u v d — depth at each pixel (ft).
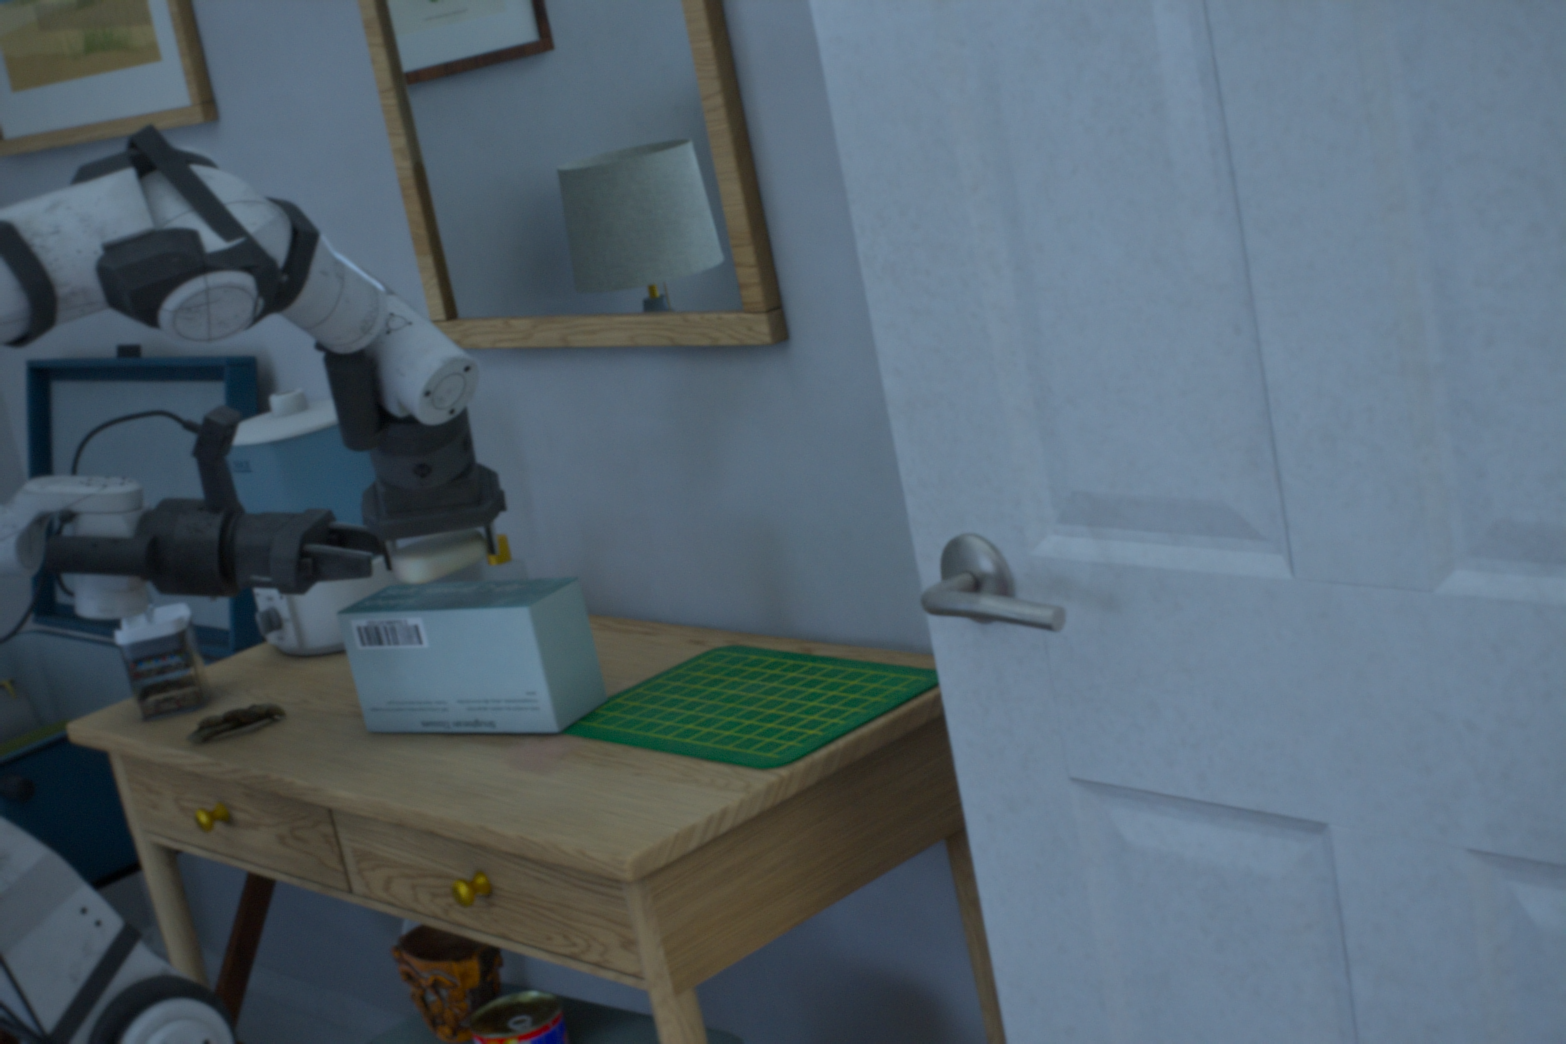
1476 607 4.394
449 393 6.278
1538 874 4.503
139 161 5.551
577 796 6.382
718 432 7.443
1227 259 4.611
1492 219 4.120
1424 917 4.717
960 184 5.043
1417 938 4.747
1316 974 5.012
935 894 7.397
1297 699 4.792
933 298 5.212
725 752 6.456
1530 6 3.933
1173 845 5.205
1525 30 3.955
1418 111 4.177
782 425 7.220
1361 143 4.265
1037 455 5.163
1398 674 4.580
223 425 6.861
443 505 6.739
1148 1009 5.434
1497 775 4.475
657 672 7.311
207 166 5.664
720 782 6.271
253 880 9.291
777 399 7.199
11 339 5.457
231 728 7.546
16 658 10.349
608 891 6.144
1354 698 4.680
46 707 10.426
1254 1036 5.193
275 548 6.828
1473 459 4.316
